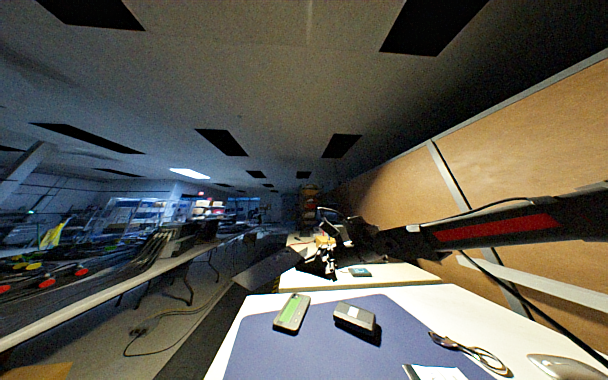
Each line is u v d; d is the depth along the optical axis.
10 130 2.159
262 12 0.892
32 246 3.716
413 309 0.425
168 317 1.206
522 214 0.144
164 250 1.159
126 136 2.364
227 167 4.138
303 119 1.959
